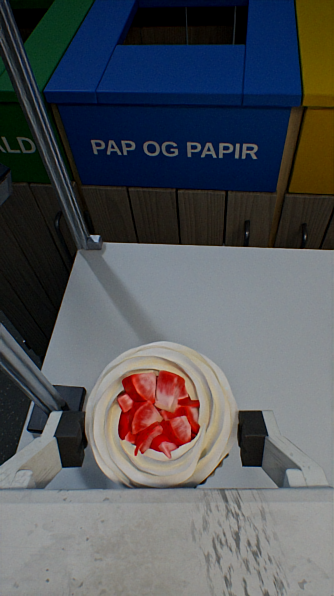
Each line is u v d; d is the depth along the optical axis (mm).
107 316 582
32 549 111
